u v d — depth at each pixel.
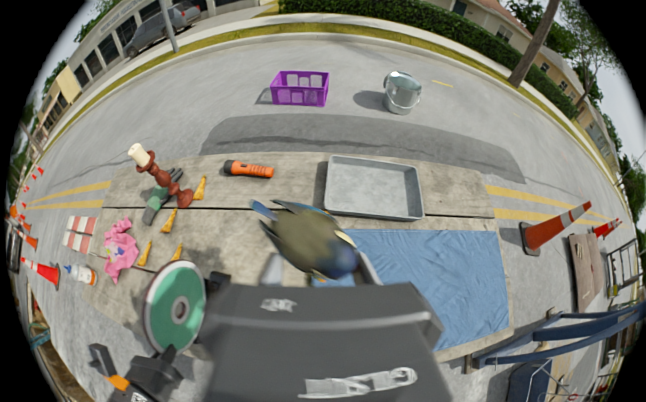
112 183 0.586
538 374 0.782
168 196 0.560
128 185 0.587
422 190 0.647
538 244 1.335
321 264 0.123
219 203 0.580
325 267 0.122
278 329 0.067
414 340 0.062
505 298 0.501
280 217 0.140
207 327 0.066
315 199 0.605
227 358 0.051
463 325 0.469
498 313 0.480
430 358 0.053
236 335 0.061
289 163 0.655
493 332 0.454
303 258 0.129
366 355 0.057
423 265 0.542
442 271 0.536
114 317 0.369
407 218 0.571
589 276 1.211
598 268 1.269
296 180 0.629
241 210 0.577
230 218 0.563
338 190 0.618
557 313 1.052
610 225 1.172
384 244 0.561
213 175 0.622
